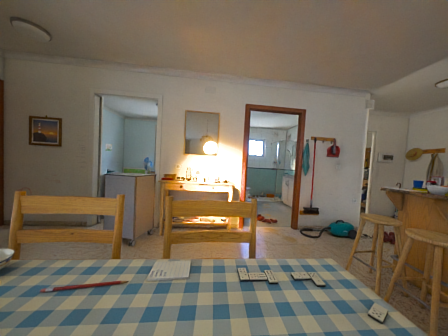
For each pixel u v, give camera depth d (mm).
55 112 2391
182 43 1936
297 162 2823
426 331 1106
